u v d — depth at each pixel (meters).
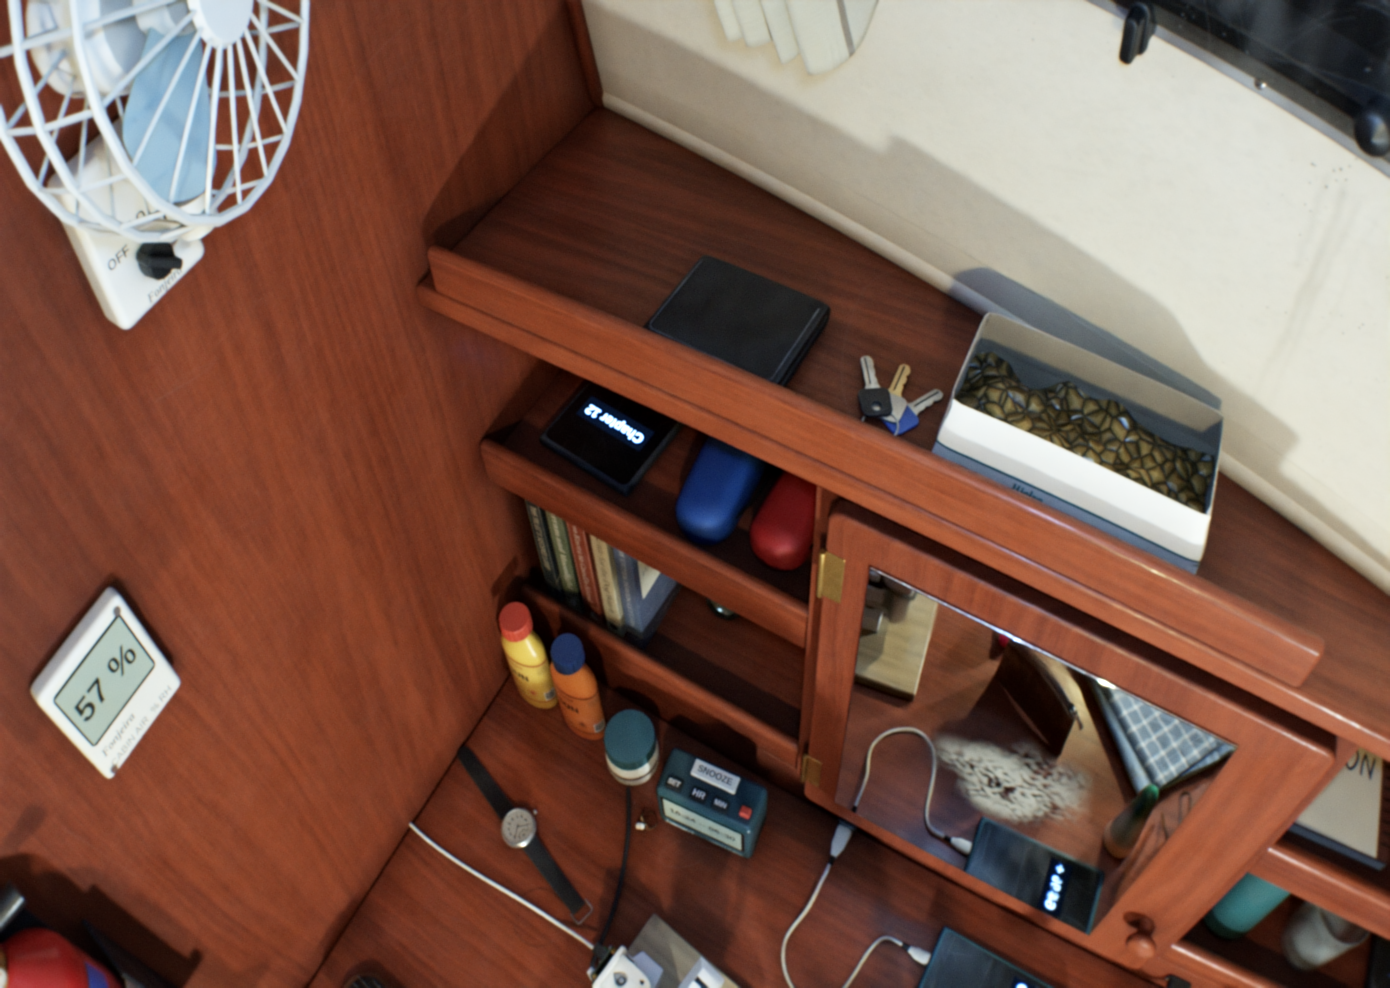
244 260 0.565
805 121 0.678
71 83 0.314
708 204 0.768
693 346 0.640
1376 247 0.382
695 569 0.799
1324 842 0.616
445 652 0.938
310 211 0.605
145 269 0.459
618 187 0.790
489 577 0.974
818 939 0.877
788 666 1.003
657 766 0.994
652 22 0.730
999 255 0.617
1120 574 0.509
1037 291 0.611
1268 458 0.531
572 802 0.978
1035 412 0.581
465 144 0.729
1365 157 0.354
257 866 0.747
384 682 0.854
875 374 0.641
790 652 1.013
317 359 0.657
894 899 0.895
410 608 0.860
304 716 0.758
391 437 0.763
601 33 0.794
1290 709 0.484
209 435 0.582
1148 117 0.451
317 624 0.743
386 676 0.855
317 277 0.631
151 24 0.318
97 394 0.488
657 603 1.016
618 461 0.885
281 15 0.524
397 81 0.637
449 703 0.973
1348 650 0.486
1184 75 0.416
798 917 0.884
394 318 0.721
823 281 0.702
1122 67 0.444
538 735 1.026
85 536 0.506
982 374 0.606
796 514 0.798
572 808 0.974
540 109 0.803
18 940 0.465
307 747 0.773
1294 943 0.765
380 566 0.800
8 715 0.476
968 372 0.609
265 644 0.690
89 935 0.575
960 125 0.565
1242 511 0.553
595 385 0.947
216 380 0.574
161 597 0.579
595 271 0.724
